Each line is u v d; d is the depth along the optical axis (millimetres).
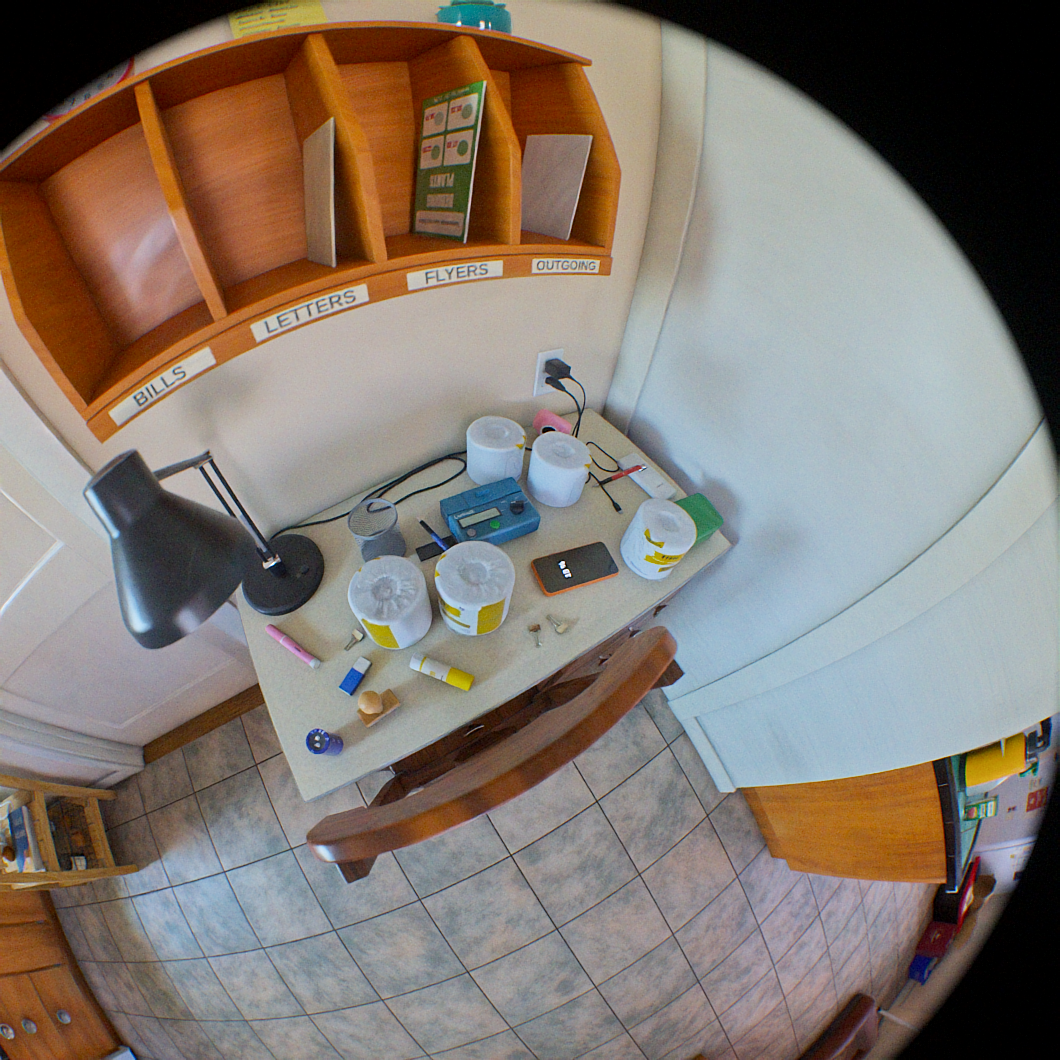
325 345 425
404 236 292
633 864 965
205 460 411
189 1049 551
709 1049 445
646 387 675
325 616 608
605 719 272
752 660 737
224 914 945
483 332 516
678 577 590
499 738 494
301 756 513
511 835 1060
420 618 521
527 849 1035
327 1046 681
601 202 206
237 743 1242
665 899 883
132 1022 550
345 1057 656
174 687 1066
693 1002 627
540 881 982
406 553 647
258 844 1077
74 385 158
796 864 707
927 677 234
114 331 228
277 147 134
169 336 213
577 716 295
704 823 981
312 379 464
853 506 338
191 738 1253
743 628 737
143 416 353
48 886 681
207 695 1203
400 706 537
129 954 781
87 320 169
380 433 620
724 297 354
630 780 1093
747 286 296
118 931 832
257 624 612
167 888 975
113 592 637
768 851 867
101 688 835
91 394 186
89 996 535
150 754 1222
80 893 888
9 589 415
